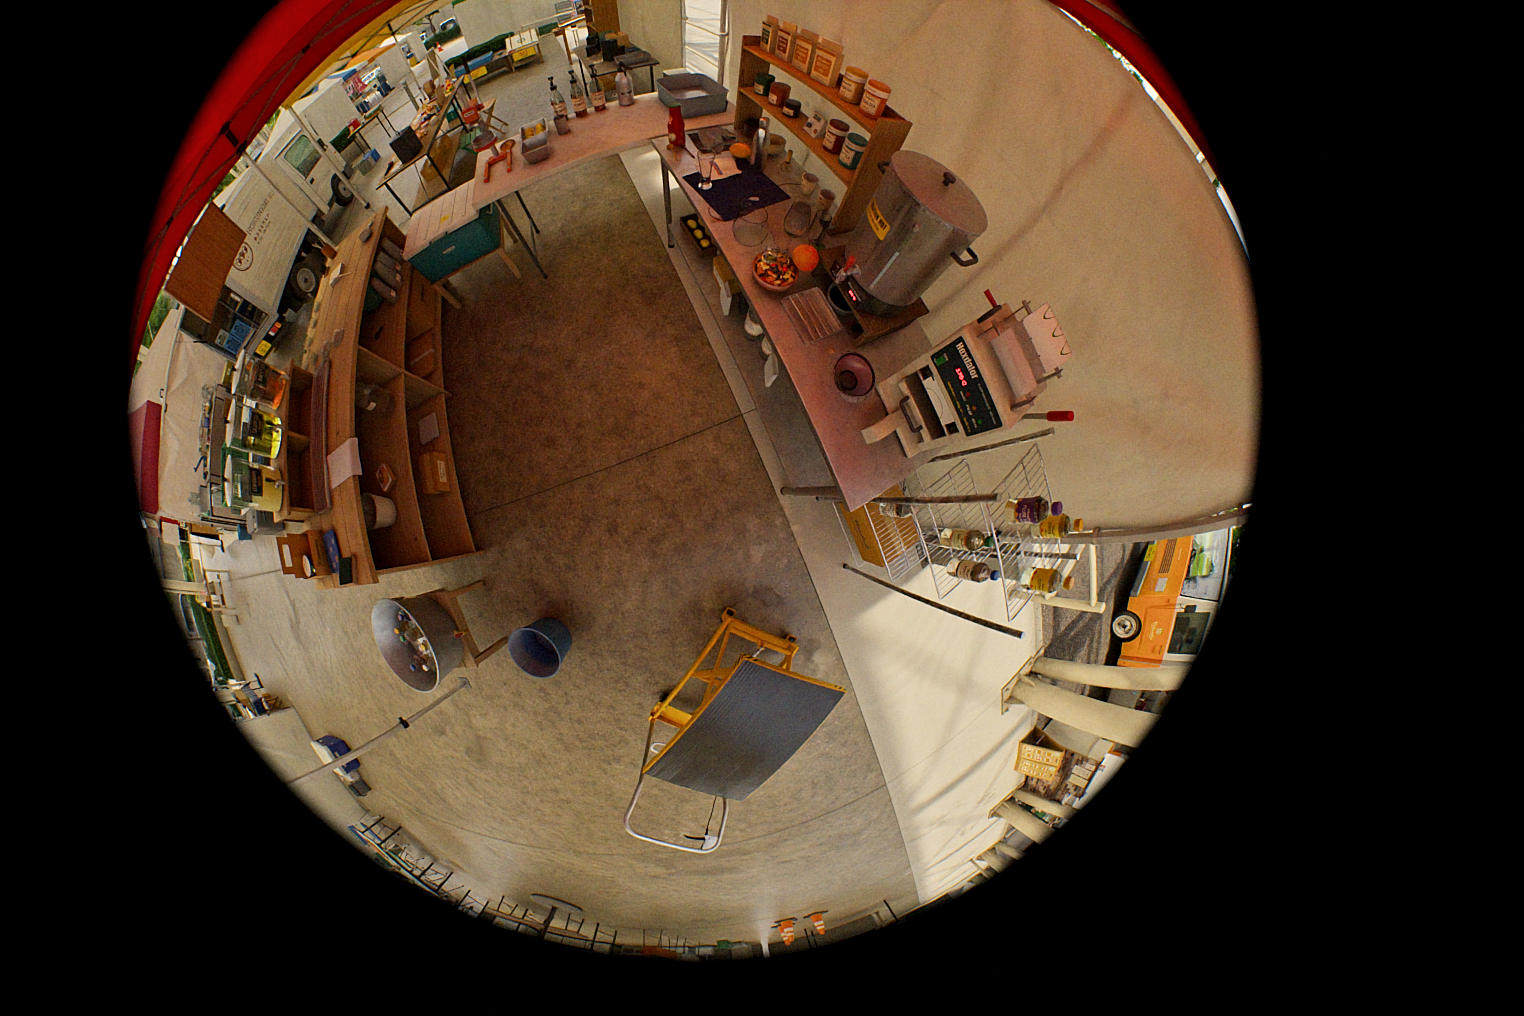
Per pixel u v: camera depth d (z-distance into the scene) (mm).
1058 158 319
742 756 668
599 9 1956
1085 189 285
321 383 841
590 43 1924
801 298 995
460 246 1480
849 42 687
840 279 776
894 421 836
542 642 1309
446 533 1382
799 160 1421
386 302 1415
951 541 725
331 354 890
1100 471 416
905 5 387
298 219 1555
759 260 966
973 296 851
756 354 1562
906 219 544
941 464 1251
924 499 726
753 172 1184
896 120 601
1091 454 454
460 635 941
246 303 1037
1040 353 436
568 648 1248
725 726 721
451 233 1374
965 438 608
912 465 839
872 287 742
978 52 327
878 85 560
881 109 628
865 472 837
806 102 1122
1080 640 928
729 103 1414
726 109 1386
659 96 1388
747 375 1530
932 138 691
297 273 1684
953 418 645
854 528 1334
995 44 261
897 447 857
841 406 895
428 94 2011
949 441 688
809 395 904
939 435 745
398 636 857
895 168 509
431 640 793
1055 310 535
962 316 932
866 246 702
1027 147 392
